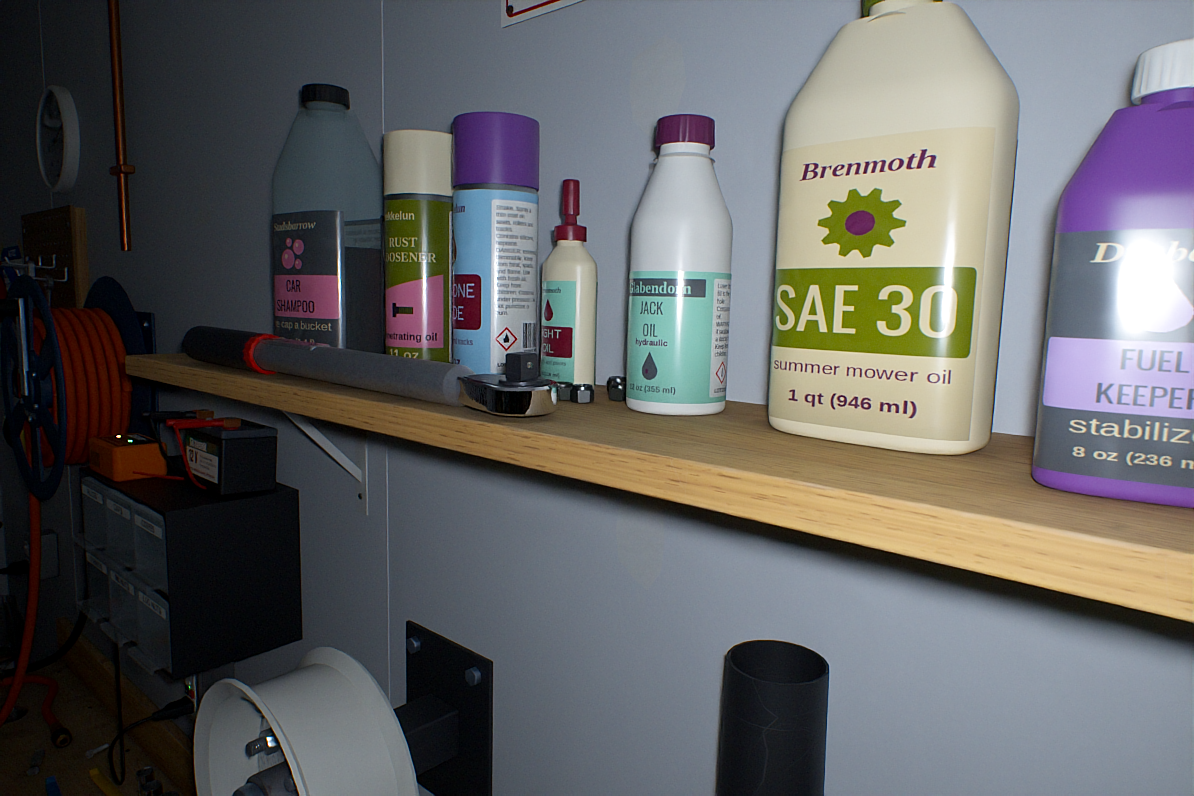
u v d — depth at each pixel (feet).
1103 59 1.293
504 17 2.222
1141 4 1.253
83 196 4.870
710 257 1.503
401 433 1.586
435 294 2.144
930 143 1.143
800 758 1.511
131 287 4.429
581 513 2.184
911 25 1.181
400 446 2.755
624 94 1.966
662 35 1.875
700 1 1.798
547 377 1.822
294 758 1.995
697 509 1.917
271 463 3.244
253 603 3.187
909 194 1.168
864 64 1.218
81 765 4.407
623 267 2.013
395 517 2.811
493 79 2.285
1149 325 0.898
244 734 2.480
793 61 1.657
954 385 1.163
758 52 1.710
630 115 1.959
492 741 2.530
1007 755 1.480
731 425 1.441
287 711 2.127
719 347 1.545
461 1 2.352
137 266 4.340
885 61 1.194
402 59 2.570
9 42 5.723
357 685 2.270
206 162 3.637
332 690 2.238
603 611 2.157
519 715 2.434
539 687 2.360
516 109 2.230
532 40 2.166
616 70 1.977
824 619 1.711
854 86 1.220
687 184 1.500
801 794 1.522
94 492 3.460
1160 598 0.751
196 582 3.010
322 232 2.352
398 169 2.099
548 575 2.295
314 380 2.019
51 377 4.023
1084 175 0.934
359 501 2.949
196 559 3.002
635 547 2.059
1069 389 0.951
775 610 1.792
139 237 4.284
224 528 3.068
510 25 2.213
